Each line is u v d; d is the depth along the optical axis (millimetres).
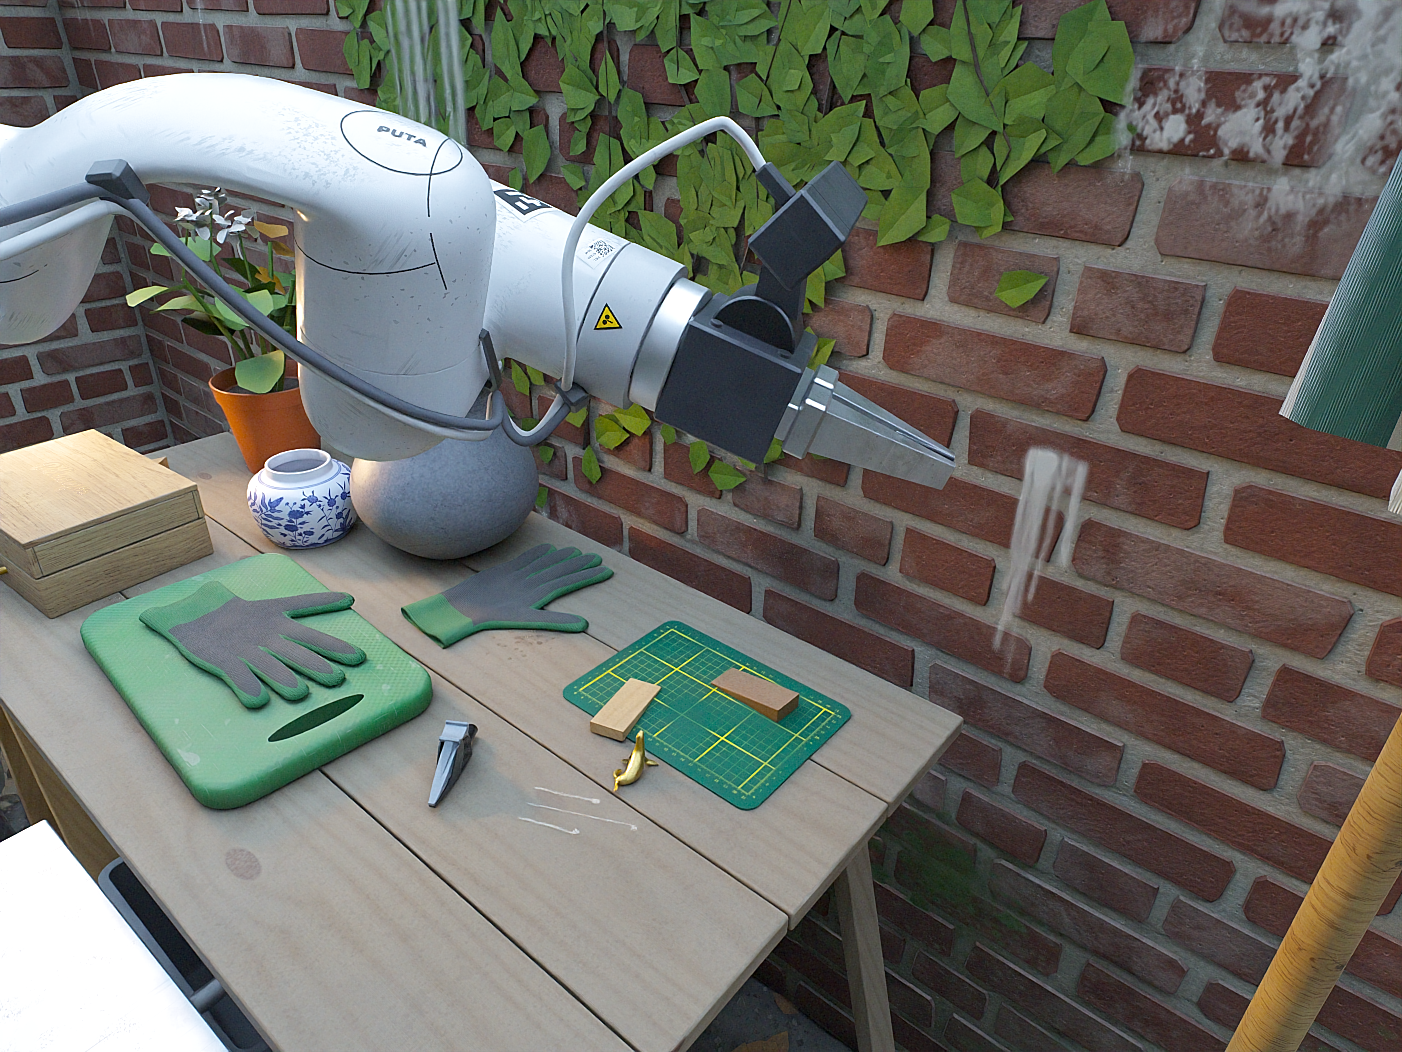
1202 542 770
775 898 690
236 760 761
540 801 769
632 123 994
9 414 2007
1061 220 749
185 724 797
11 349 1974
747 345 400
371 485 1018
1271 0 614
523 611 1000
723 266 982
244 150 303
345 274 329
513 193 423
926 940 1156
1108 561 826
